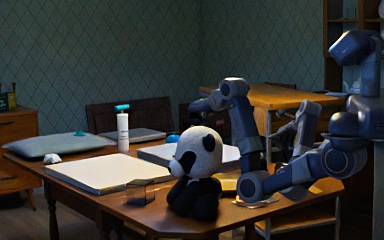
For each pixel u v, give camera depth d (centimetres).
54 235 263.9
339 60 158.6
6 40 448.6
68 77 487.5
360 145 140.9
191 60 569.7
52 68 477.1
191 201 191.5
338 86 434.1
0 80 449.2
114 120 512.3
